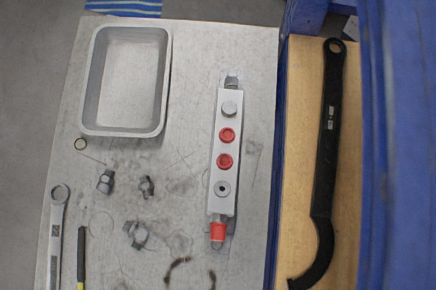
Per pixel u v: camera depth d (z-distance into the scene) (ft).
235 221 2.272
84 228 2.234
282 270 2.077
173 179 2.331
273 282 2.117
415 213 0.710
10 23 5.880
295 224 2.137
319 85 2.334
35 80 5.623
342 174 2.204
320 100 2.311
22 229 5.088
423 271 0.682
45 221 2.265
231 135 2.206
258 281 2.188
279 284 2.058
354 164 2.218
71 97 2.456
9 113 5.498
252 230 2.260
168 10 5.894
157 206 2.292
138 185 2.322
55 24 5.855
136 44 2.540
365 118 0.940
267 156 2.365
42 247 2.226
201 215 2.281
